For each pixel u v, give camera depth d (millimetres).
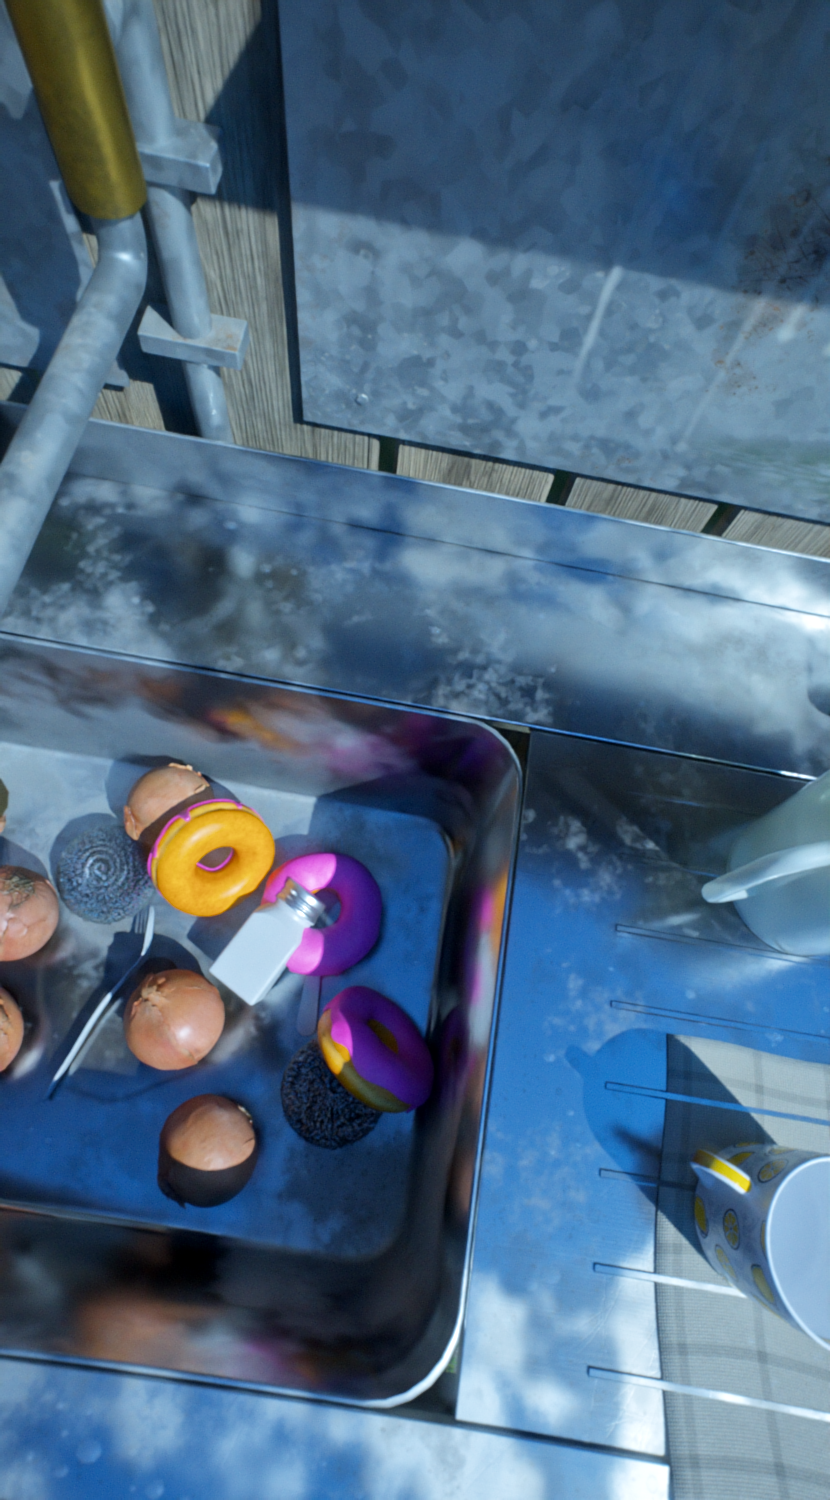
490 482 562
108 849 631
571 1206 433
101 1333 414
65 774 687
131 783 689
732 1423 405
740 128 328
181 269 402
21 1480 372
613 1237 429
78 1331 412
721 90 317
